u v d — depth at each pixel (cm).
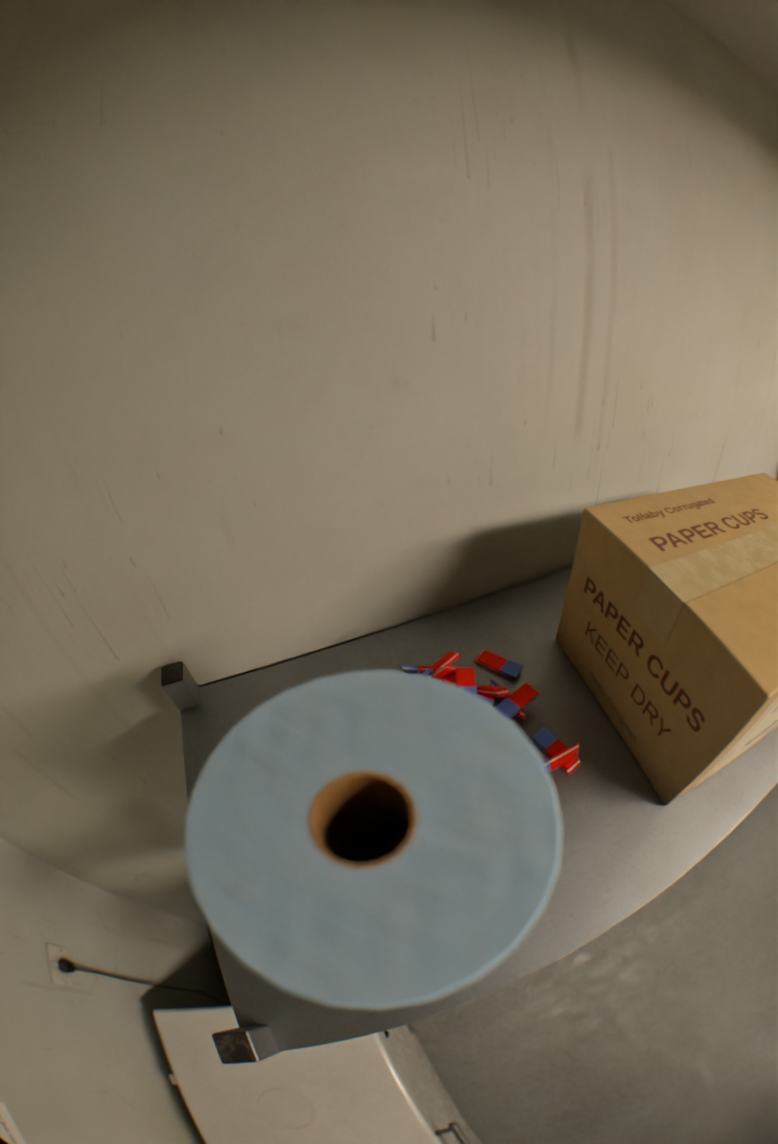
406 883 13.9
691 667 29.5
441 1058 89.2
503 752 18.2
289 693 21.8
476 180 29.6
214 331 31.3
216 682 52.1
